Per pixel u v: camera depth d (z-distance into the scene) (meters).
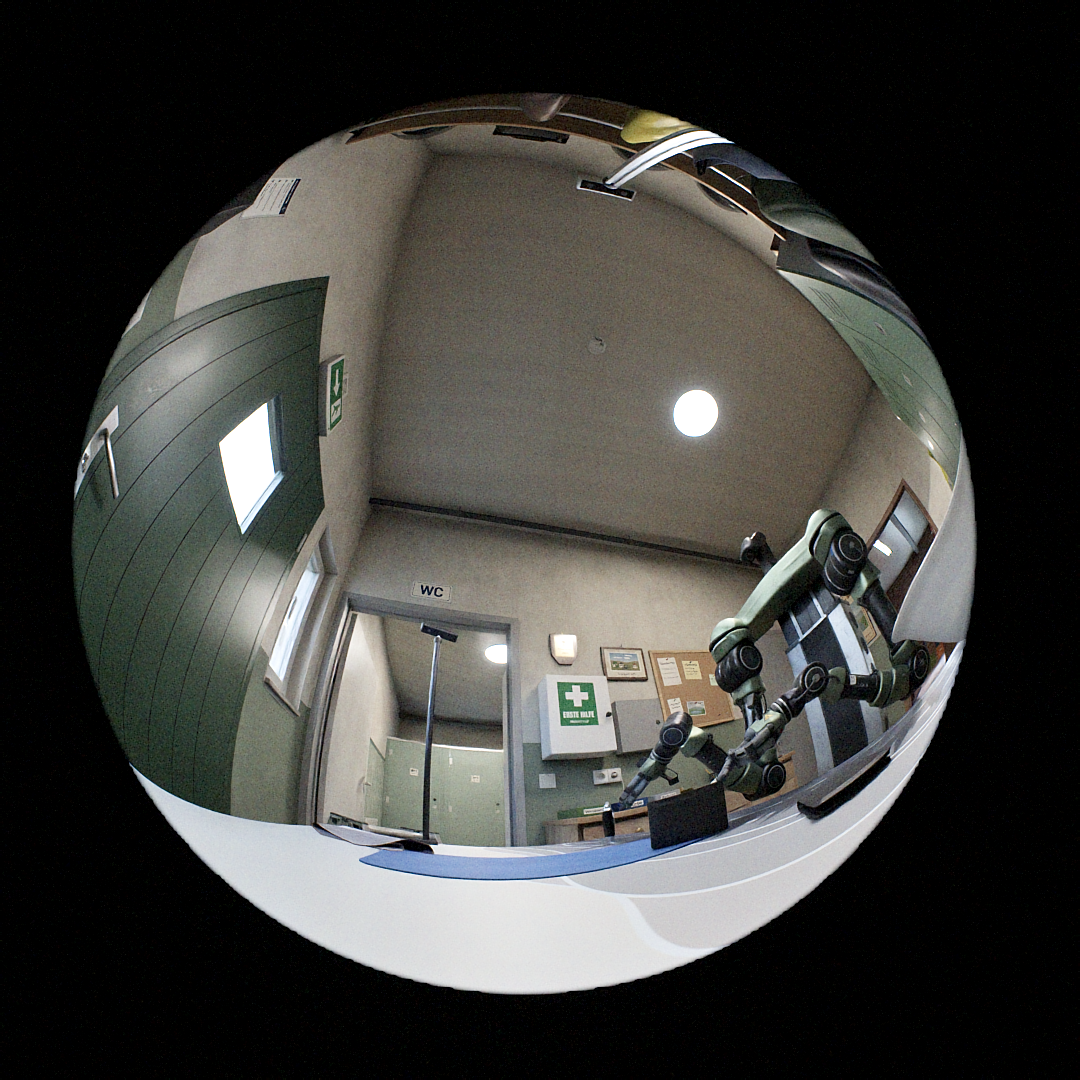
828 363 1.574
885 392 0.665
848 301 0.333
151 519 0.343
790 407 1.929
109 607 0.175
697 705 1.864
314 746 1.218
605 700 1.657
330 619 1.755
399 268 1.363
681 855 0.216
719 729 1.752
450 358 1.807
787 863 0.056
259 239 0.307
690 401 1.933
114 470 0.163
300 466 1.132
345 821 0.757
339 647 1.714
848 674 0.386
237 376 0.556
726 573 3.007
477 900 0.140
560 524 2.697
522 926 0.084
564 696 1.633
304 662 1.395
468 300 1.563
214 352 0.414
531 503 2.555
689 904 0.070
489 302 1.581
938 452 0.378
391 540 2.323
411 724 5.511
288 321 0.688
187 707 0.417
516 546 2.582
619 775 1.456
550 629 2.114
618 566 2.690
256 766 0.713
